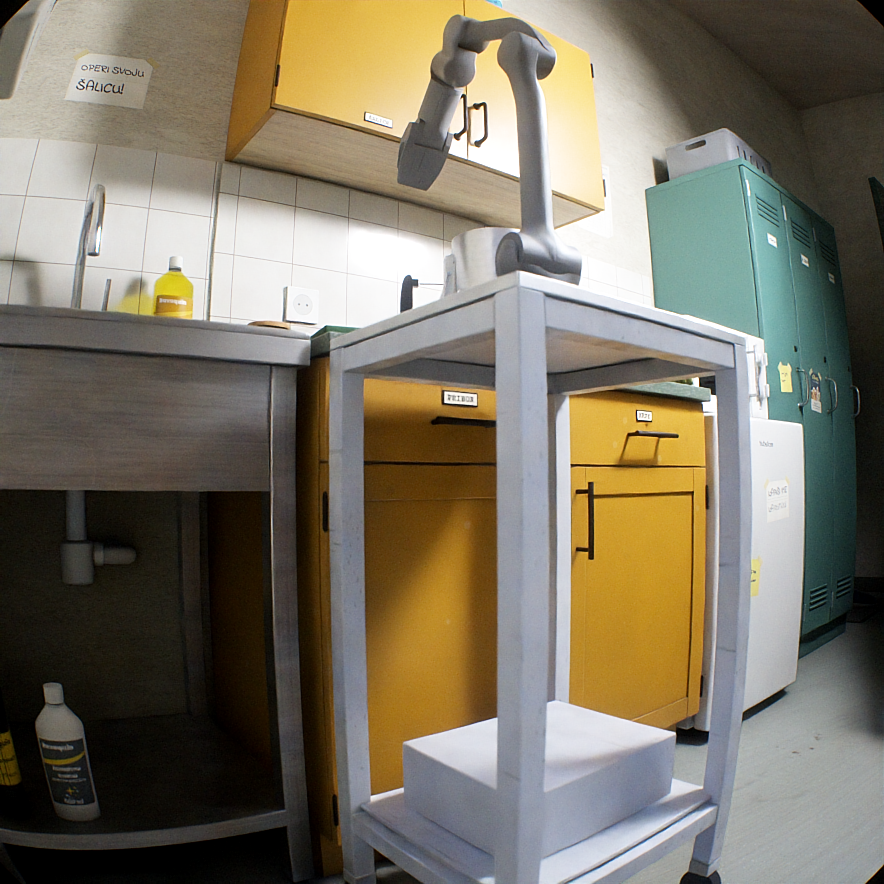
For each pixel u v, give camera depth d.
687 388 1.519
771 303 2.140
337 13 1.345
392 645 1.050
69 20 1.212
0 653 1.145
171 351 0.862
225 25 1.486
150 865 0.954
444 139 1.205
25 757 0.957
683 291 2.346
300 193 1.606
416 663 1.075
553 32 2.243
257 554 1.200
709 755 0.872
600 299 0.709
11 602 1.174
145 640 1.347
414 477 1.084
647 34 2.649
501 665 0.642
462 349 0.946
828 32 2.702
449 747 0.881
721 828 0.852
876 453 3.452
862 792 1.087
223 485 0.921
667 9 2.814
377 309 1.728
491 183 1.685
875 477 3.453
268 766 1.177
